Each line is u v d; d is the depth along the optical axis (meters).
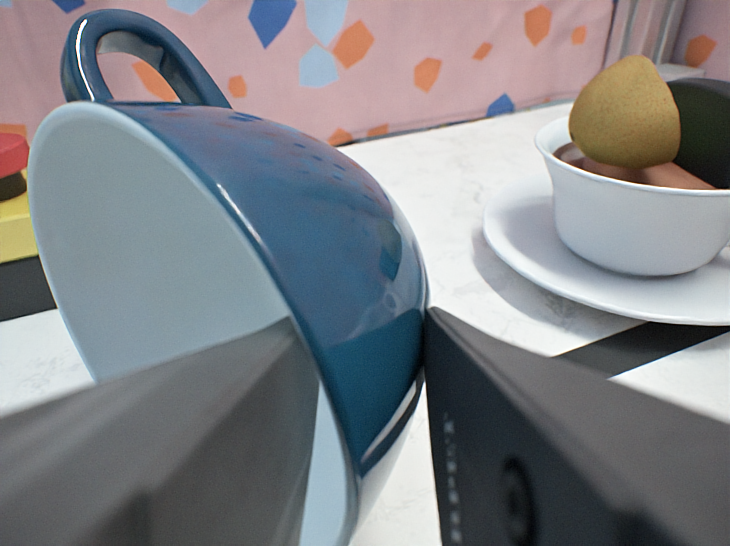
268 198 0.071
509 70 0.447
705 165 0.199
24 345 0.223
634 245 0.207
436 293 0.235
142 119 0.073
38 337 0.227
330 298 0.070
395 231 0.096
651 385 0.179
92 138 0.103
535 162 0.363
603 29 0.458
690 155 0.208
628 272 0.220
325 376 0.067
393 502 0.148
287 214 0.071
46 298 0.240
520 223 0.263
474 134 0.424
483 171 0.355
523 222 0.265
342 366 0.069
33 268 0.230
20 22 0.307
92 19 0.108
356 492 0.075
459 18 0.406
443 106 0.445
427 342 0.092
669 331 0.202
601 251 0.218
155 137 0.070
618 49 0.452
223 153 0.073
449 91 0.439
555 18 0.444
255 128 0.086
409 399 0.089
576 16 0.450
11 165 0.222
